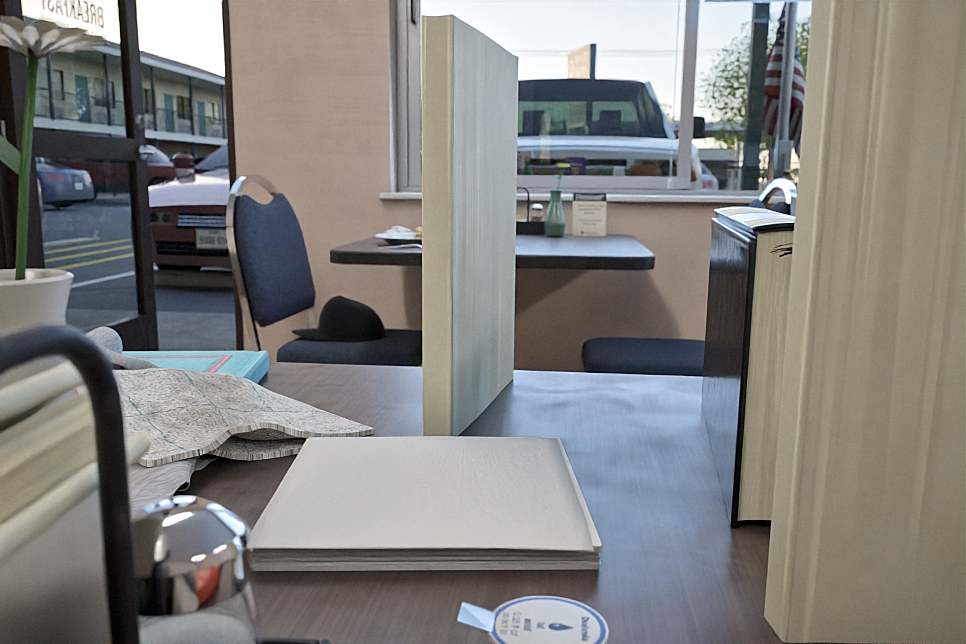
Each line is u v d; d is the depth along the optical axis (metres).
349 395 0.639
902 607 0.299
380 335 2.297
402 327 2.741
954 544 0.295
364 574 0.351
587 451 0.513
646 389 0.666
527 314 2.687
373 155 2.650
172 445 0.457
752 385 0.390
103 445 0.160
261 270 2.168
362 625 0.311
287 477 0.427
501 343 0.647
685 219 2.577
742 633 0.308
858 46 0.264
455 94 0.493
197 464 0.479
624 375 0.713
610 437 0.541
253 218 2.170
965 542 0.294
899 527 0.294
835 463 0.290
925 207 0.273
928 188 0.272
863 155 0.271
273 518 0.376
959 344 0.281
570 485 0.420
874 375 0.284
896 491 0.291
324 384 0.672
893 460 0.289
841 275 0.278
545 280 2.660
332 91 2.628
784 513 0.301
